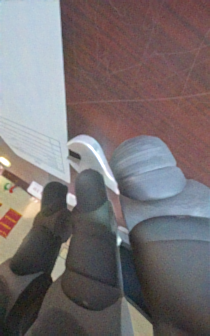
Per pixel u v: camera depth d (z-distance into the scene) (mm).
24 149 208
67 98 73
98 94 61
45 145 146
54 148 139
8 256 2462
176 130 55
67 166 164
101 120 73
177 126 54
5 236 2544
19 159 315
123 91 53
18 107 107
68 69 58
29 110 102
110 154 95
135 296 277
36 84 75
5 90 97
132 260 381
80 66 54
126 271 341
